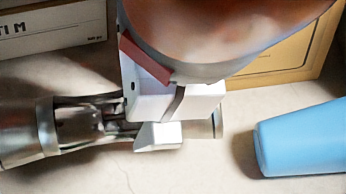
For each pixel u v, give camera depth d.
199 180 0.784
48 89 0.824
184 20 0.440
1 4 0.777
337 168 0.768
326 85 0.839
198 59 0.493
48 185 0.775
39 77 0.831
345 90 0.837
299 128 0.753
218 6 0.412
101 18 0.818
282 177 0.789
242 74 0.804
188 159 0.794
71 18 0.806
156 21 0.466
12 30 0.799
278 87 0.836
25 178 0.778
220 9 0.413
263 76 0.814
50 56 0.843
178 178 0.784
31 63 0.838
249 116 0.819
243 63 0.520
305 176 0.790
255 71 0.803
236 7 0.409
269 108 0.824
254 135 0.786
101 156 0.792
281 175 0.770
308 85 0.838
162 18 0.456
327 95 0.834
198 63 0.503
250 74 0.806
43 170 0.782
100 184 0.778
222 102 0.825
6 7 0.776
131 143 0.800
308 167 0.759
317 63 0.812
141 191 0.776
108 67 0.839
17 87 0.824
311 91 0.835
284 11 0.424
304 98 0.831
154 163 0.791
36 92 0.822
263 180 0.786
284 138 0.750
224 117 0.817
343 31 0.839
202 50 0.470
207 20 0.427
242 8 0.410
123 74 0.631
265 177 0.788
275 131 0.754
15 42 0.817
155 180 0.782
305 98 0.831
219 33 0.435
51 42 0.832
